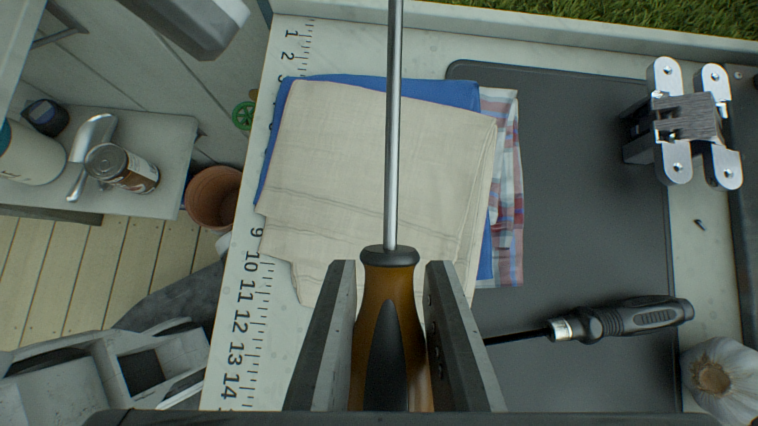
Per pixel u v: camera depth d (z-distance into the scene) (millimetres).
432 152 267
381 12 302
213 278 973
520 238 269
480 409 57
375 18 310
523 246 279
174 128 722
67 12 449
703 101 256
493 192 277
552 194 289
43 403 427
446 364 68
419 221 258
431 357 90
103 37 494
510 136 288
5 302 1097
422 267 259
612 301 273
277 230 269
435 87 283
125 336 599
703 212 293
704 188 298
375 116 271
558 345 265
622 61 320
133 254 1143
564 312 270
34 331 1083
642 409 257
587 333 242
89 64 569
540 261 277
